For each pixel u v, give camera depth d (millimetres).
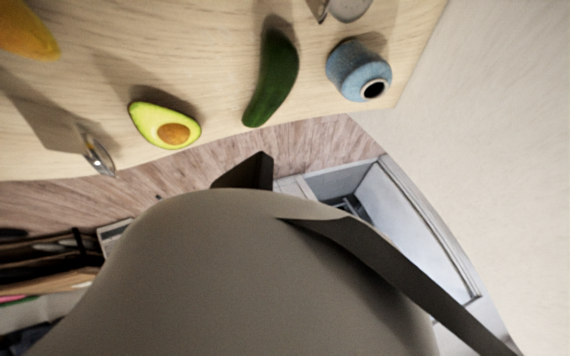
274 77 227
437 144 397
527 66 228
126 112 238
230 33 209
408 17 259
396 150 518
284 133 1510
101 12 187
